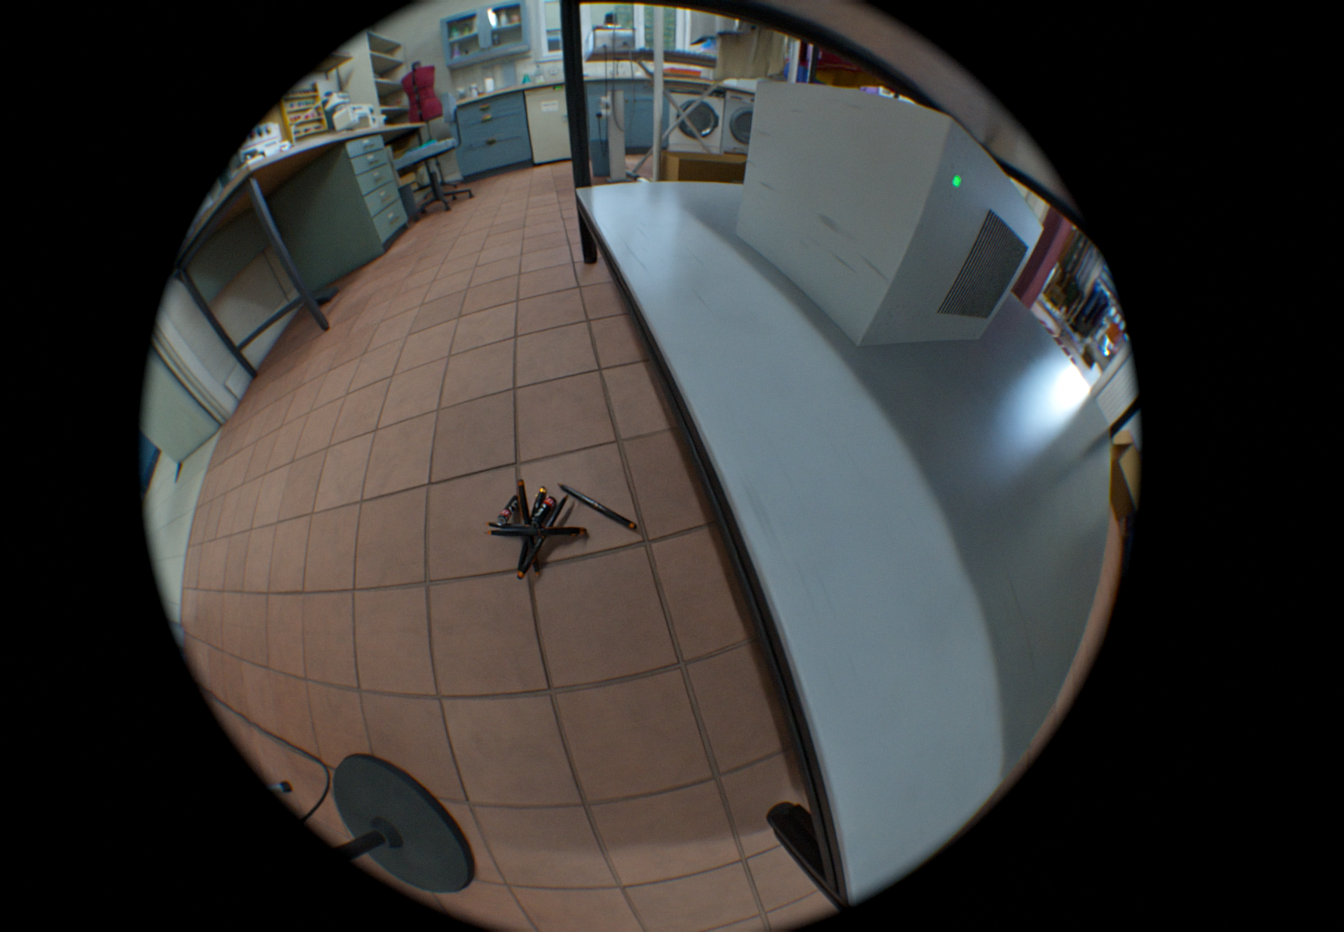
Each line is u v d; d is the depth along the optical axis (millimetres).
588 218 519
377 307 804
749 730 273
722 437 213
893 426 219
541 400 538
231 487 420
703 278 330
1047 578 121
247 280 569
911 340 284
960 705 95
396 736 236
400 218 1240
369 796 147
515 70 1469
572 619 354
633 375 567
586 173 586
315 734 189
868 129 133
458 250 987
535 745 263
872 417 224
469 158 1881
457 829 163
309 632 290
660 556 398
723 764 250
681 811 215
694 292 312
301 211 672
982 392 252
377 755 208
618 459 474
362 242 1026
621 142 1274
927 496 184
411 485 449
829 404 230
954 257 177
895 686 117
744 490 192
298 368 674
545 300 714
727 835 186
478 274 832
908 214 151
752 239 381
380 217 1029
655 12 322
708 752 263
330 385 603
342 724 220
